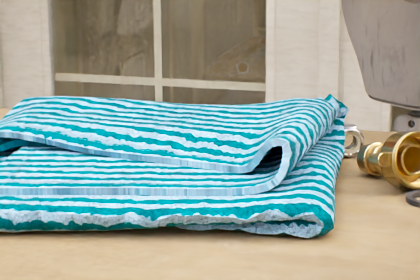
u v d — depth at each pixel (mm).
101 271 456
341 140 614
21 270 457
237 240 493
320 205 491
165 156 553
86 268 459
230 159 545
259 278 447
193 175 531
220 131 575
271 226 496
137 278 448
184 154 555
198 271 455
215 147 560
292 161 511
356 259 468
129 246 486
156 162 554
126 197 509
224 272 454
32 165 551
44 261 468
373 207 540
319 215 487
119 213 493
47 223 495
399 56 850
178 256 473
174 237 497
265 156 564
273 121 581
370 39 866
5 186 516
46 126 589
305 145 528
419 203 538
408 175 563
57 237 498
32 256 474
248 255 473
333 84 2076
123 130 581
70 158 564
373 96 883
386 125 2077
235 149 556
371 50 869
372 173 589
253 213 487
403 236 497
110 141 573
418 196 555
